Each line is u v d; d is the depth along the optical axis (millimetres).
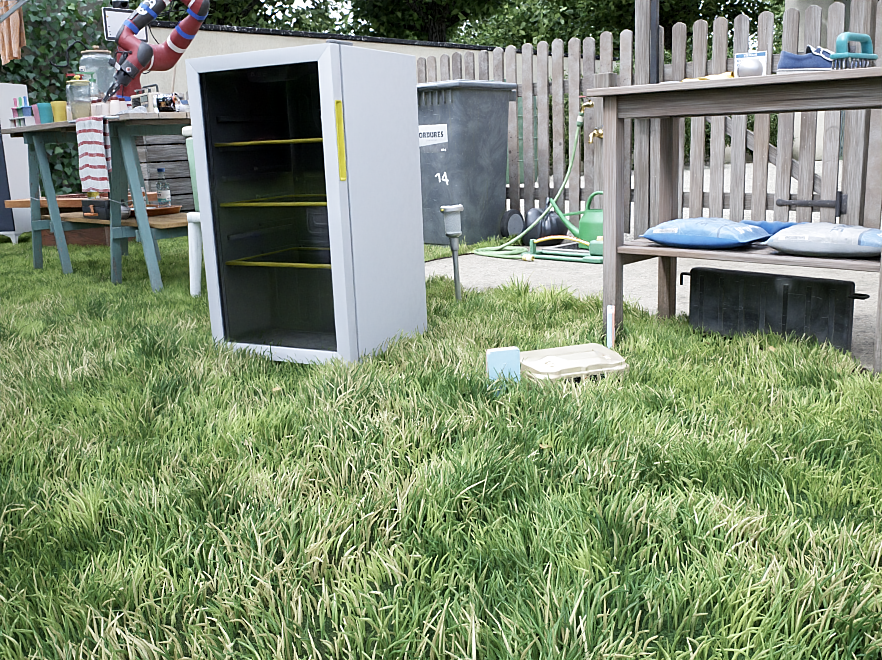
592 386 1883
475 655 929
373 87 2257
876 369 1973
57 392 2076
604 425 1615
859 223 3803
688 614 1058
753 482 1448
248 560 1167
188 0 4109
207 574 1164
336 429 1683
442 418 1752
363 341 2296
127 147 3564
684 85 2153
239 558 1159
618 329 2478
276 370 2238
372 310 2328
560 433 1651
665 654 939
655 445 1500
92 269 4338
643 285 3355
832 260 2025
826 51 2134
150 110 4057
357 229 2232
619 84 4557
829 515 1311
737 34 4019
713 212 4278
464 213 4599
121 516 1334
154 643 1022
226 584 1133
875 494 1359
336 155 2123
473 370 2069
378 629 984
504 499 1367
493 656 942
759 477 1394
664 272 2683
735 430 1606
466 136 4501
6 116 5720
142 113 3386
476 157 4591
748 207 4165
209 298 2420
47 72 7761
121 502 1394
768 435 1575
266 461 1602
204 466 1566
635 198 4577
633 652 972
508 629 1001
